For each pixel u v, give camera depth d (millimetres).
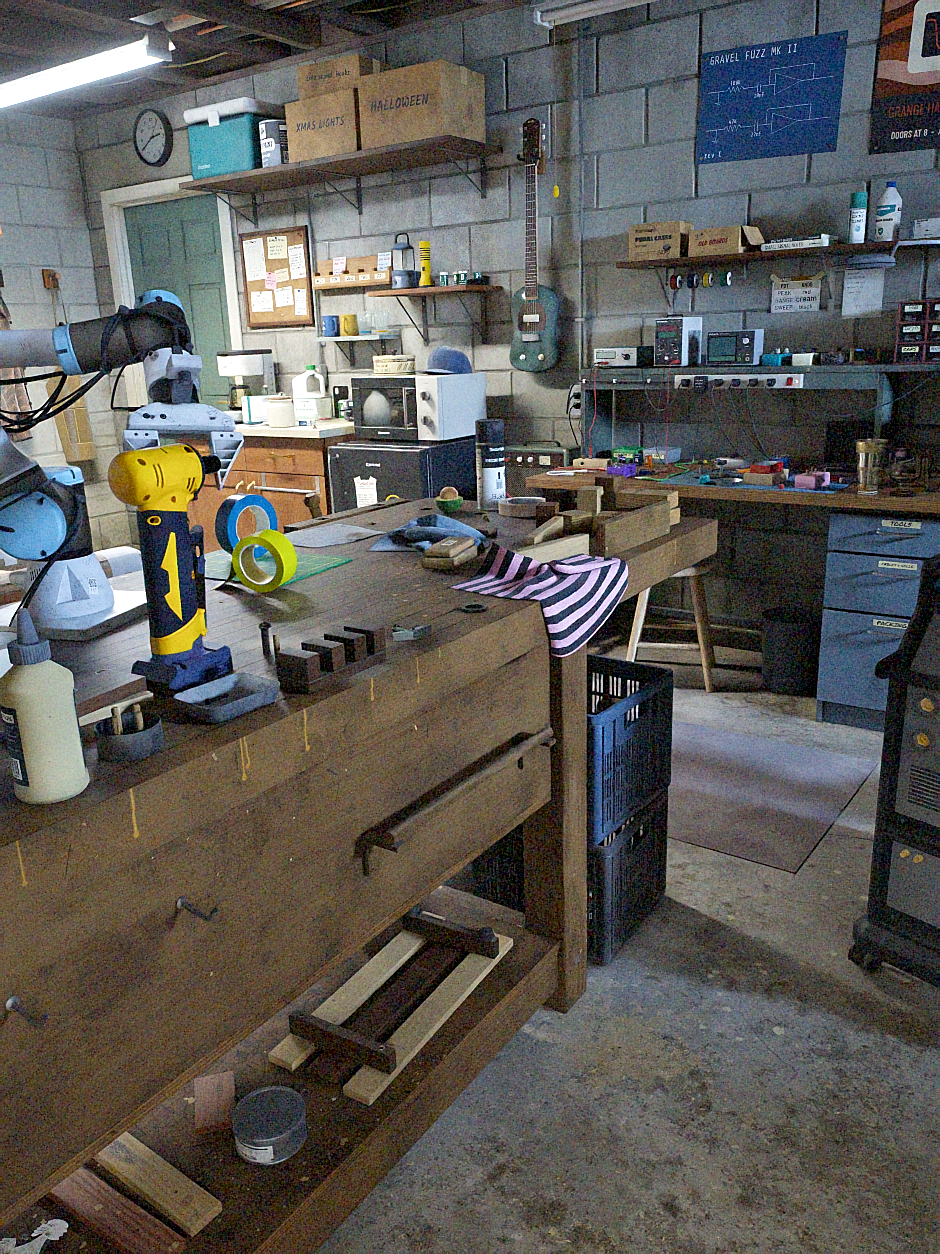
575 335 4035
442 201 4230
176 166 5077
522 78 3880
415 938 1845
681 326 3536
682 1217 1453
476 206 4142
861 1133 1590
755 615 3902
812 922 2153
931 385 3330
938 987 1799
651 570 1788
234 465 4569
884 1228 1422
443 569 1686
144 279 5524
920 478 3002
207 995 1130
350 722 1141
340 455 4125
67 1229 1281
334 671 1144
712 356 3528
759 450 3394
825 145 3323
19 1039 934
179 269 5341
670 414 3889
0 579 3020
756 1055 1768
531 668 1646
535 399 4220
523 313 4058
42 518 1259
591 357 4020
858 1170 1521
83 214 5562
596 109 3744
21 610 845
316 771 1233
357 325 4582
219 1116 1441
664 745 2134
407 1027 1608
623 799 2014
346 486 4150
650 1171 1534
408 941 1837
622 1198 1488
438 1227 1452
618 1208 1472
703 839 2512
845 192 3329
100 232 5543
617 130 3718
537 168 3920
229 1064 1563
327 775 1251
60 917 953
